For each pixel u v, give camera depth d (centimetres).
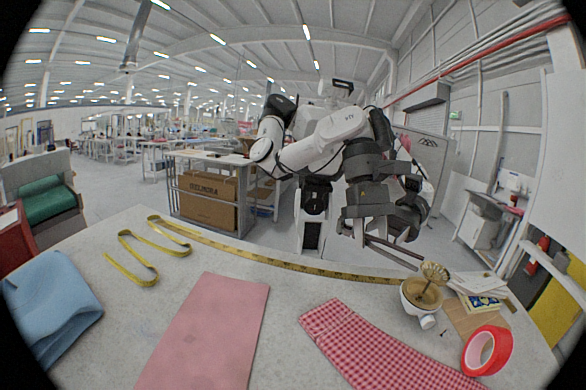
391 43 737.3
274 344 25.9
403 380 16.9
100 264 28.1
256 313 32.0
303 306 36.0
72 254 24.1
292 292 39.9
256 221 241.6
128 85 1076.6
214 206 199.5
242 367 19.9
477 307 27.9
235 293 36.1
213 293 34.5
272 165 47.9
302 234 80.3
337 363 22.3
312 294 39.9
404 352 22.9
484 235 176.0
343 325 30.7
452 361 17.7
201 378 15.6
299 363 22.5
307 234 85.4
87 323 12.1
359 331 29.1
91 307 14.7
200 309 29.4
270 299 36.8
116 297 22.8
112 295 22.6
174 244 47.7
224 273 42.0
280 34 832.3
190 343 21.3
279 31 827.5
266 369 20.6
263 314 32.4
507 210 128.7
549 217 23.0
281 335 28.1
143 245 42.4
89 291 17.4
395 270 50.0
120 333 16.0
